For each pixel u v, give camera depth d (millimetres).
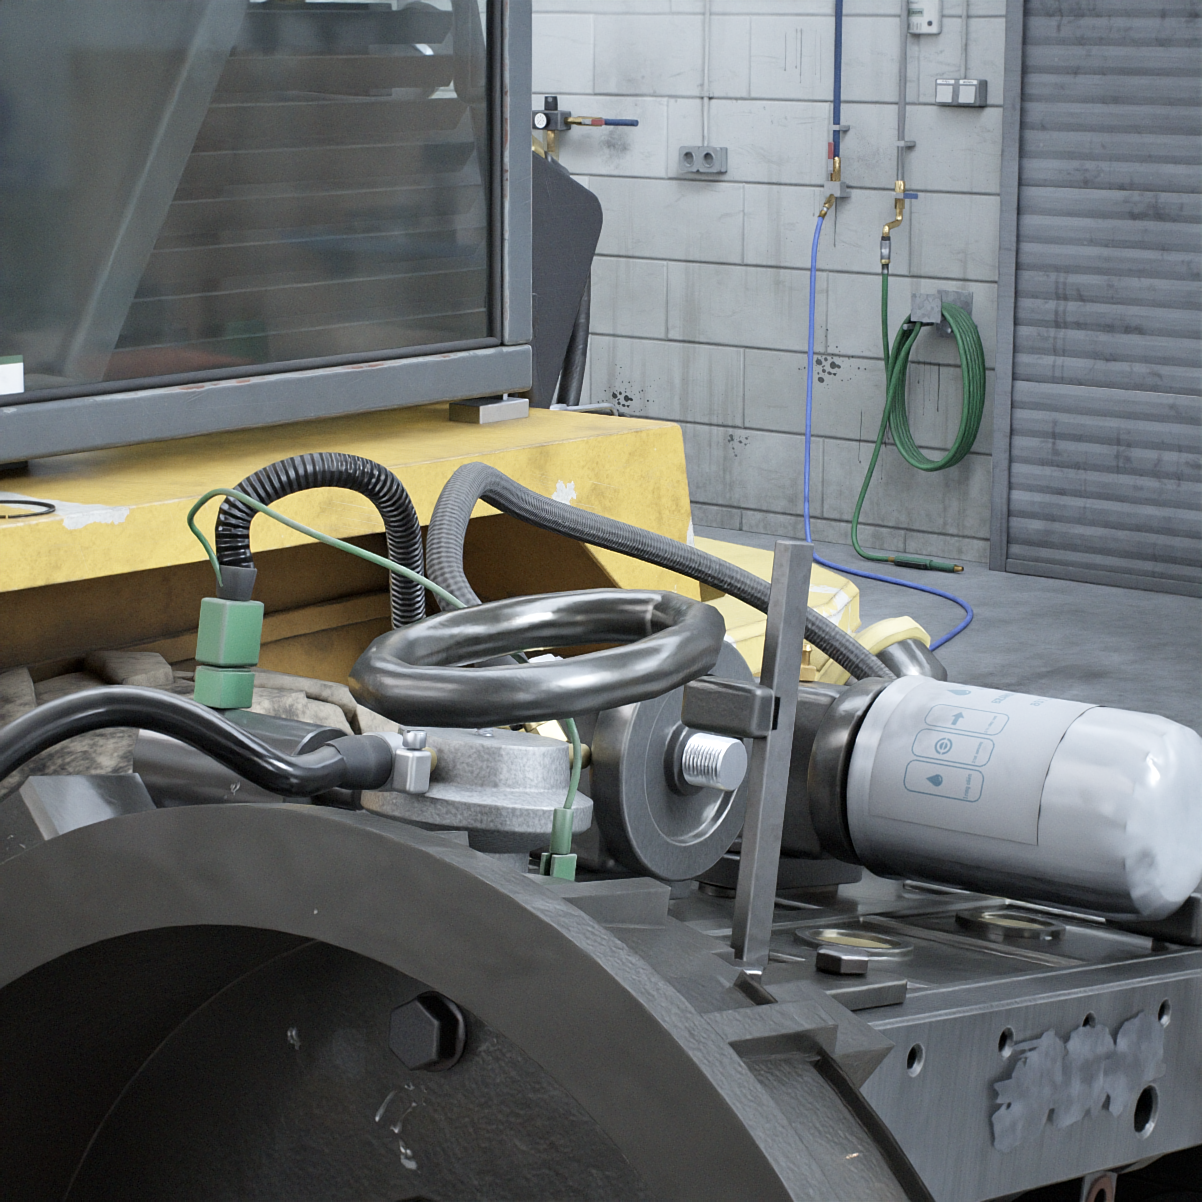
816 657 1357
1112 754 1100
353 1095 933
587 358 9944
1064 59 8661
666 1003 758
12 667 3052
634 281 9782
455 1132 910
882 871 1169
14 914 880
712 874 1182
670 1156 746
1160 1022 1081
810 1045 800
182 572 3228
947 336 9094
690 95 9547
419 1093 918
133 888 853
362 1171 930
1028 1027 999
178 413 2892
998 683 7513
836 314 9329
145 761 1112
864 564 9102
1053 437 8841
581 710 863
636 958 772
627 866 1080
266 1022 954
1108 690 7443
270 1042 953
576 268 3557
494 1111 901
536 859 1106
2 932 882
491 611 935
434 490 2989
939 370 9131
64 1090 967
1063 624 8235
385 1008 926
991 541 9001
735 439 9628
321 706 2949
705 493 9730
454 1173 909
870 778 1148
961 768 1127
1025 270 8832
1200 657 7827
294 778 939
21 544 2587
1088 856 1097
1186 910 1156
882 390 9267
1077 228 8702
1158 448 8640
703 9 9468
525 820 990
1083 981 1045
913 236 9121
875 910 1164
